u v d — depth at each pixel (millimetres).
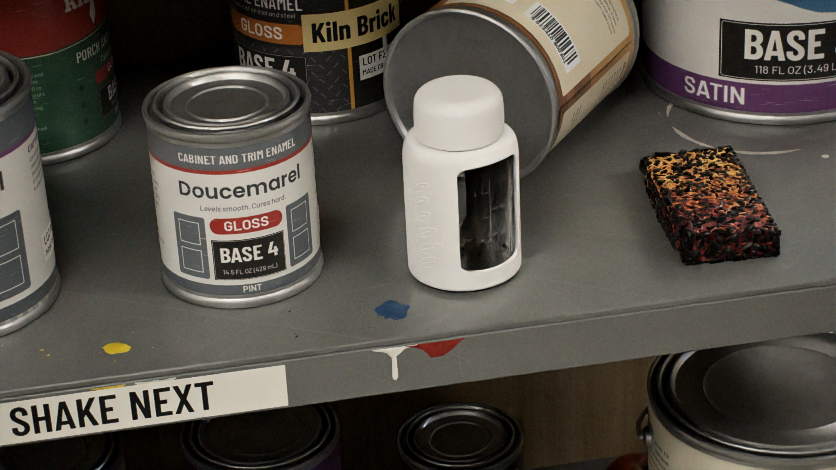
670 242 1136
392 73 1202
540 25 1167
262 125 1062
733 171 1172
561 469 1585
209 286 1092
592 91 1206
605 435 1607
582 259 1126
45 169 1252
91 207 1206
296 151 1075
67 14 1225
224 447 1416
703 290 1091
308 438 1422
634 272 1111
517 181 1090
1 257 1065
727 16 1238
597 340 1085
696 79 1269
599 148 1243
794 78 1244
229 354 1056
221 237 1077
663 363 1339
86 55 1245
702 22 1249
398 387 1076
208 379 1052
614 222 1161
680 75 1278
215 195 1066
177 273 1101
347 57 1273
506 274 1102
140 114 1315
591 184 1203
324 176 1227
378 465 1581
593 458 1615
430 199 1076
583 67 1188
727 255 1114
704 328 1094
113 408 1050
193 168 1061
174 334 1076
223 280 1089
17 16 1210
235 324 1082
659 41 1287
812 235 1138
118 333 1079
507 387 1571
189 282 1097
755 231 1111
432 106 1062
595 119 1278
